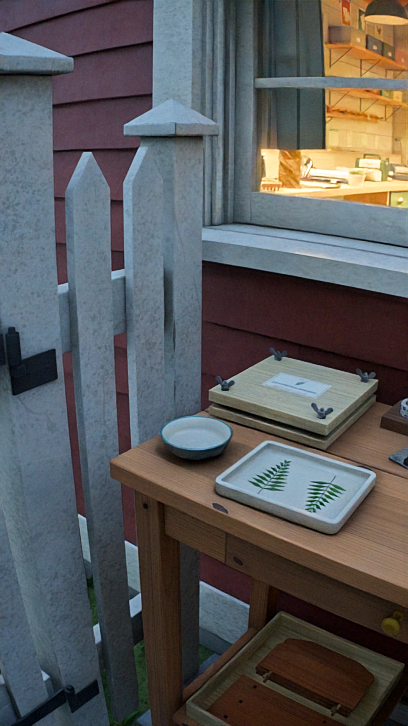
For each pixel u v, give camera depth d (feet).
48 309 2.413
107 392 2.807
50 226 2.314
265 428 2.628
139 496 2.461
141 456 2.445
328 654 3.338
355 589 1.929
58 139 3.962
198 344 3.285
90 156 2.380
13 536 2.727
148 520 2.472
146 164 2.646
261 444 2.426
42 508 2.631
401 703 3.168
